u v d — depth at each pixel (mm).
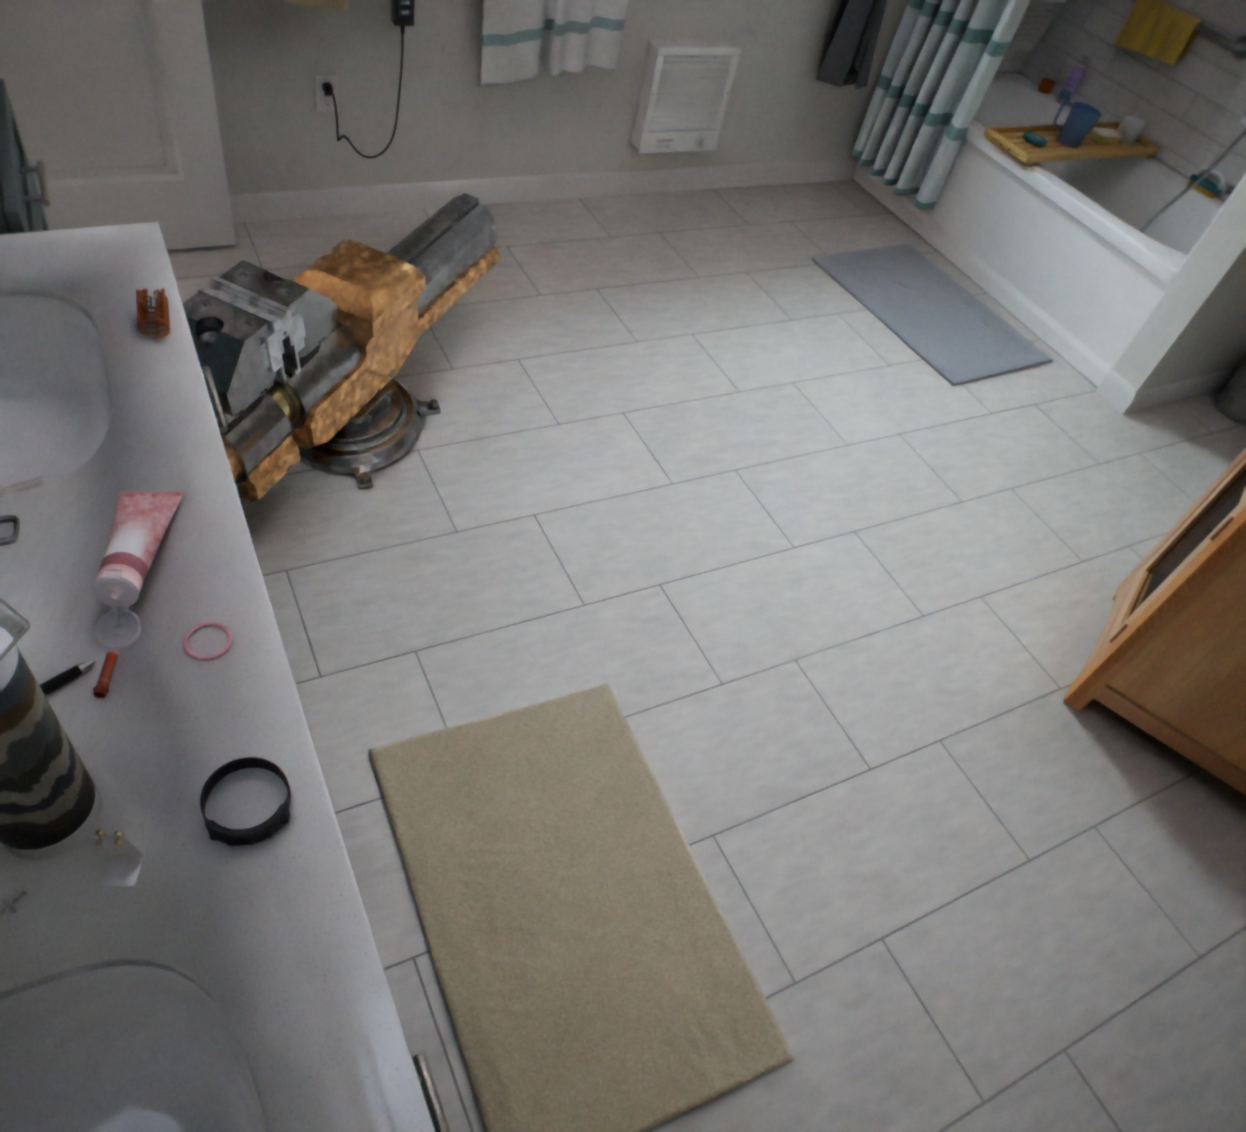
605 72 3074
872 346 3044
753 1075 1475
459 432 2406
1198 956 1760
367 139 2890
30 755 602
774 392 2769
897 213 3747
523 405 2525
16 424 1205
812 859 1762
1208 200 3265
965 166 3400
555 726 1854
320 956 679
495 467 2341
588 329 2823
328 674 1852
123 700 789
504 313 2804
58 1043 717
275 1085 619
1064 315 3179
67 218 2521
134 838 713
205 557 907
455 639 1964
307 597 1970
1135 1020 1653
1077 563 2484
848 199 3786
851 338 3054
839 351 2987
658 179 3484
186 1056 746
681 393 2685
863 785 1894
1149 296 2889
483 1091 1394
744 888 1699
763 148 3608
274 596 1957
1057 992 1665
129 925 670
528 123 3092
